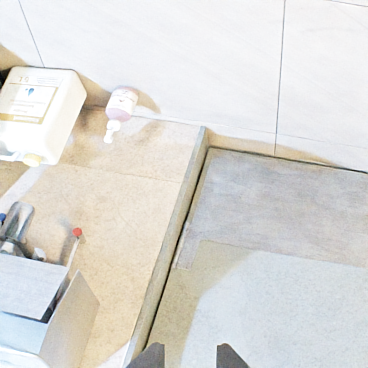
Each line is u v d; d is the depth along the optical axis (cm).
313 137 201.1
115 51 184.6
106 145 208.1
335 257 198.3
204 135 209.0
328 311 191.0
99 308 184.6
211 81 187.5
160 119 211.3
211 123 207.1
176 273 199.1
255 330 189.8
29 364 169.4
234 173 212.9
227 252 201.2
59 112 190.7
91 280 188.5
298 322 190.1
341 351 185.4
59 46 187.8
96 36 180.2
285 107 190.7
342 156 206.8
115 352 178.7
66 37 183.4
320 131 197.4
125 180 202.3
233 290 195.7
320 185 209.3
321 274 196.3
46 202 200.4
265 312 192.1
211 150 217.3
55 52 190.9
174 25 169.3
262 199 208.3
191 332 190.7
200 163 212.7
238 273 198.0
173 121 210.7
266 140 208.5
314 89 180.1
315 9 152.7
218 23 165.0
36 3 172.5
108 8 168.6
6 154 195.3
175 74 188.3
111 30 176.6
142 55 183.6
